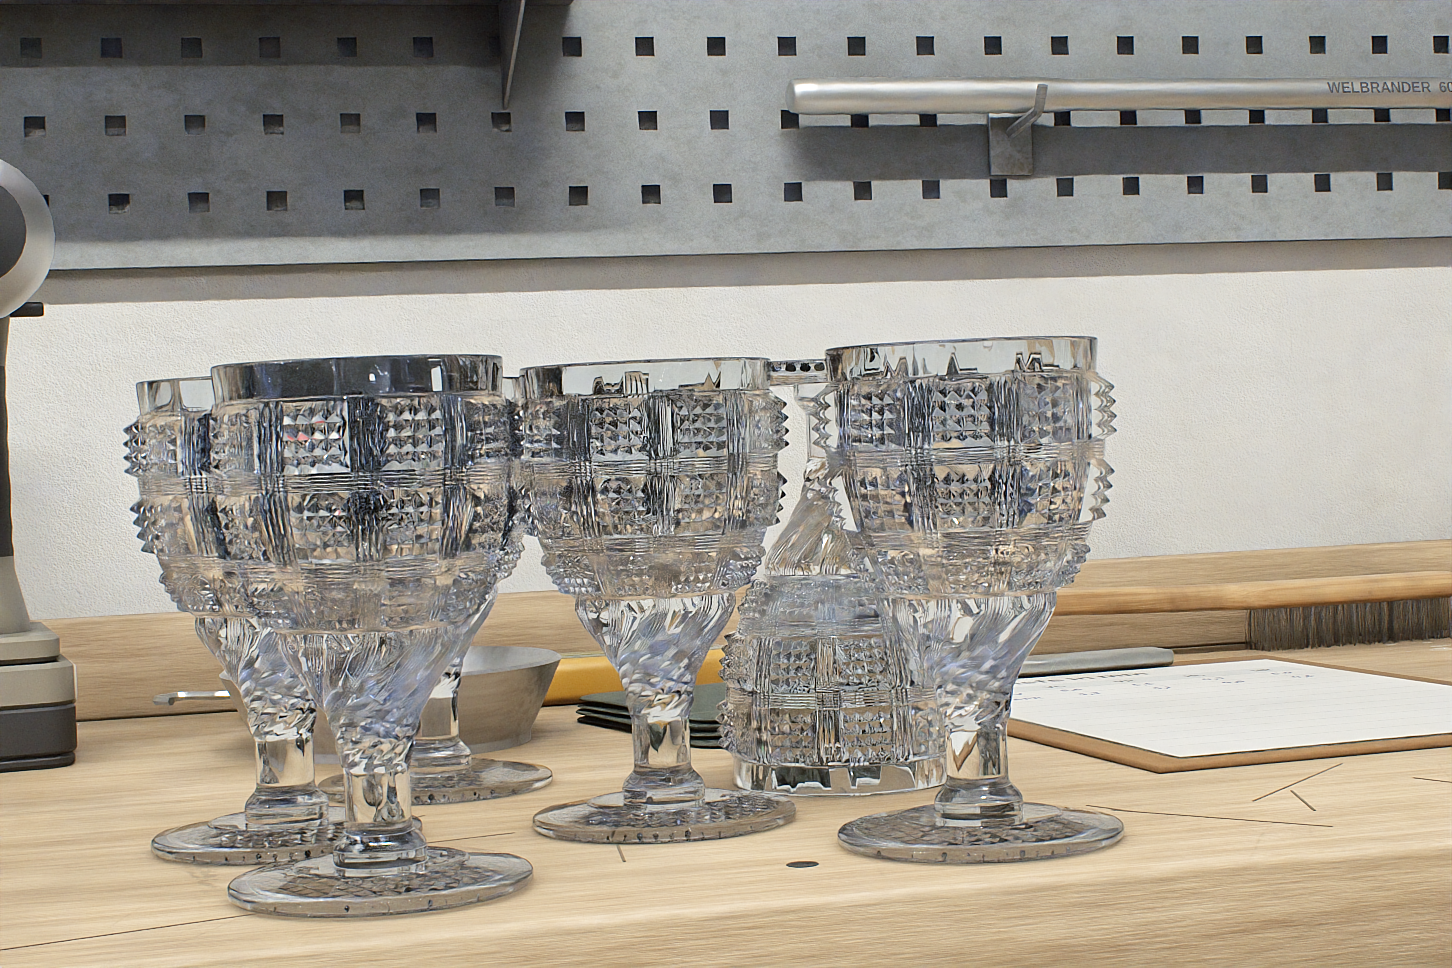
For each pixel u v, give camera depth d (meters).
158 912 0.670
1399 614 1.288
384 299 1.227
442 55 1.218
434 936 0.626
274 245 1.199
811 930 0.650
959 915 0.660
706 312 1.267
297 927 0.640
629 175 1.242
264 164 1.198
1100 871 0.673
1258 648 1.287
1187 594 1.253
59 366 1.189
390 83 1.212
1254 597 1.260
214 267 1.206
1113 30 1.305
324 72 1.204
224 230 1.193
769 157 1.260
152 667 1.176
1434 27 1.351
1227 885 0.679
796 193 1.278
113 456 1.196
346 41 1.220
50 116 1.173
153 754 1.029
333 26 1.205
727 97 1.254
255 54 1.196
